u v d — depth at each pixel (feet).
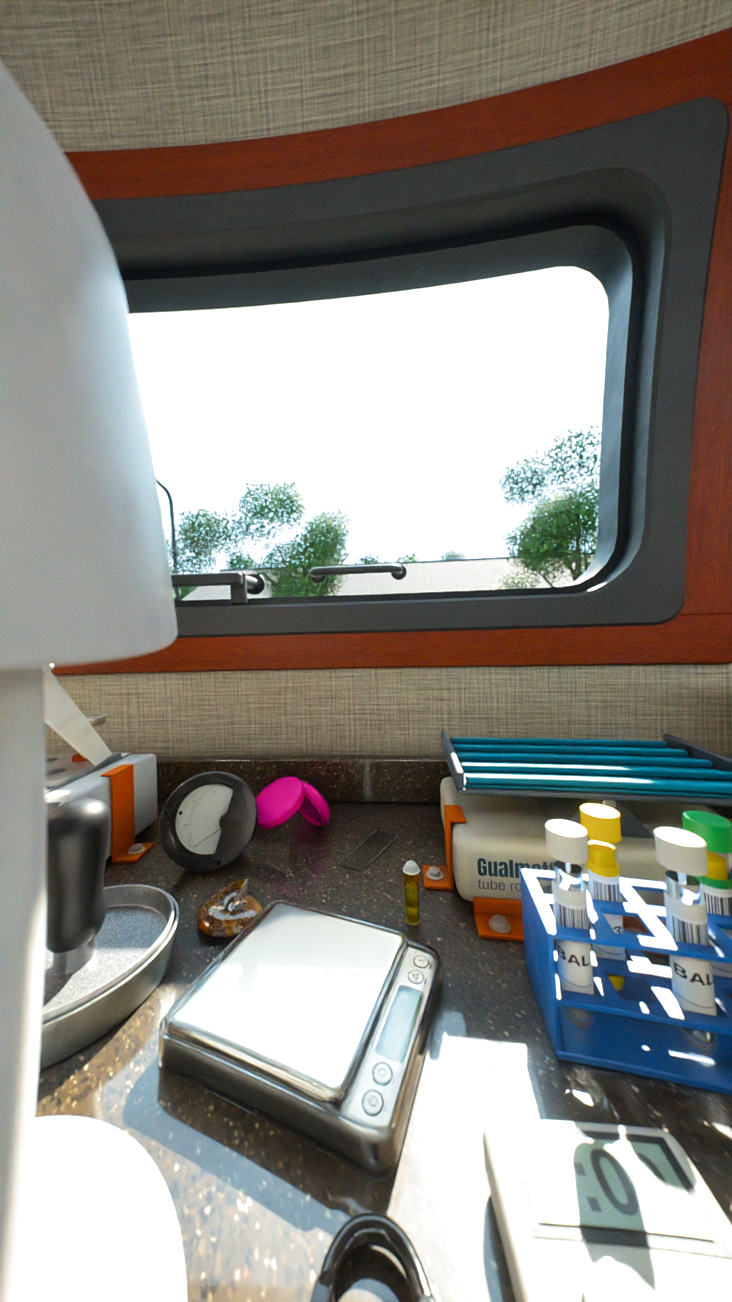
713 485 1.713
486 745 1.471
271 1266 0.600
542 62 1.730
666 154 1.677
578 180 1.714
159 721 2.000
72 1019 0.848
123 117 1.880
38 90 1.907
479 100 1.736
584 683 1.809
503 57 1.741
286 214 1.807
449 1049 0.825
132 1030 0.891
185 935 1.122
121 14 1.863
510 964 1.004
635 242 1.811
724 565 1.723
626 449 1.843
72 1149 0.672
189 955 1.058
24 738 0.326
